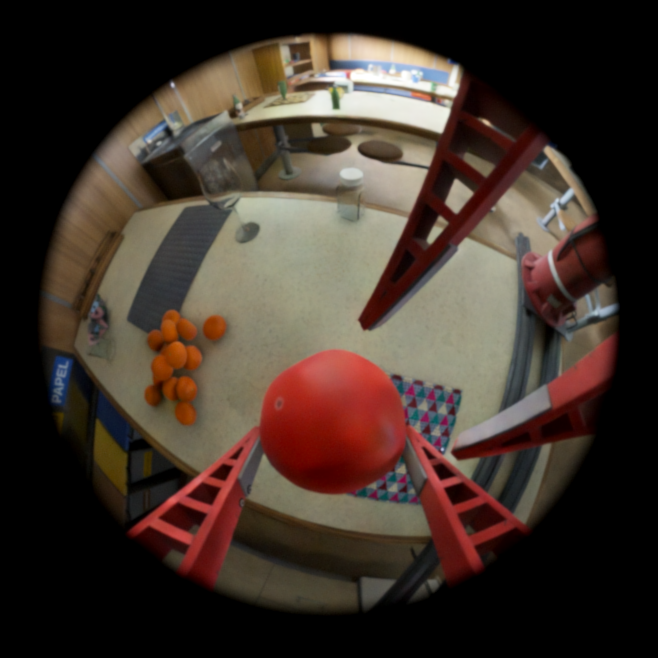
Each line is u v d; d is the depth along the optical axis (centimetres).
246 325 43.2
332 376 7.1
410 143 175.4
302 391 7.0
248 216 52.3
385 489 31.6
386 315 6.1
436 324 40.2
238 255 48.5
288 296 44.2
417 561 23.2
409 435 8.2
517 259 42.4
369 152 102.7
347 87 84.9
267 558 74.6
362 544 79.7
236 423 37.6
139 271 52.4
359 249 46.2
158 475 76.9
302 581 58.2
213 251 49.9
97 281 53.0
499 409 33.3
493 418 5.0
